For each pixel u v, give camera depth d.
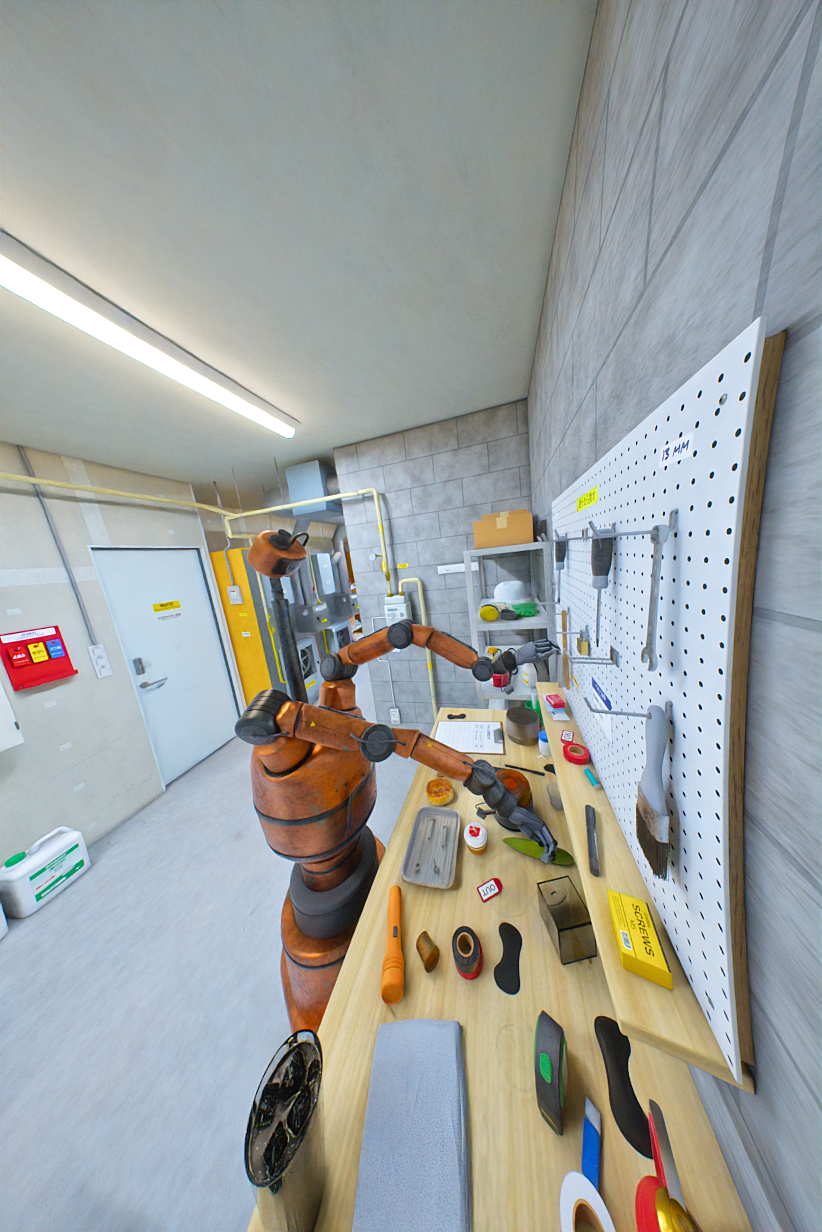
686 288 0.323
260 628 2.907
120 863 1.848
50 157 0.704
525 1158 0.435
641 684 0.425
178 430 1.785
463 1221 0.405
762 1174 0.362
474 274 1.008
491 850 0.794
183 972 1.316
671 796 0.371
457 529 2.127
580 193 0.670
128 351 1.093
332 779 0.849
